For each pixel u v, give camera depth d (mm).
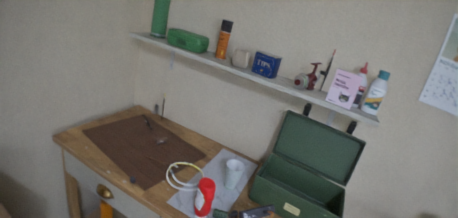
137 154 1045
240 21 1114
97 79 1201
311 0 972
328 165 1061
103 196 918
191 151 1174
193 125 1384
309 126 1079
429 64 859
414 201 1010
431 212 989
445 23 798
